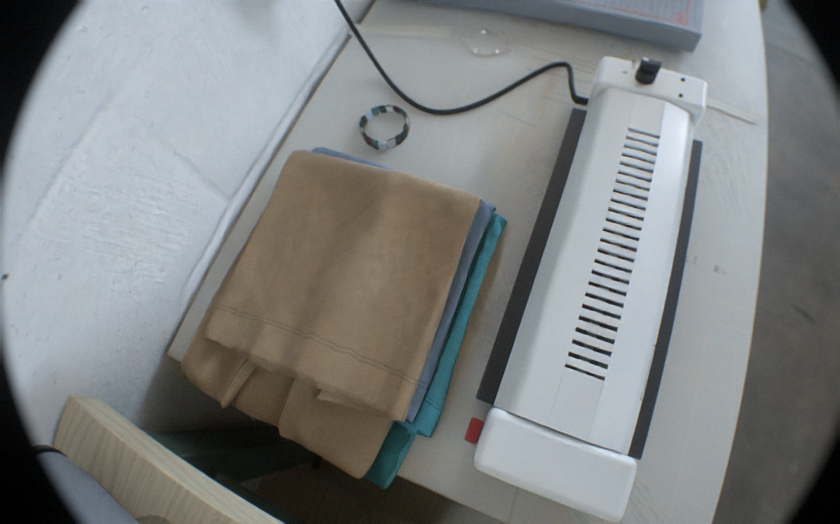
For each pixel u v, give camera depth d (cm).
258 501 41.1
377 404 35.2
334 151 47.2
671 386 34.8
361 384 36.1
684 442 33.0
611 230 33.4
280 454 61.4
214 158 43.1
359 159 46.0
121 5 27.2
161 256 40.3
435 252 39.7
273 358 36.9
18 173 24.0
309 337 35.9
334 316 36.3
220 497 28.8
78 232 30.7
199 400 52.6
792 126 128.3
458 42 53.5
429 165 46.8
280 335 37.9
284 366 36.0
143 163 35.0
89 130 29.0
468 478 34.6
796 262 111.7
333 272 39.2
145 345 41.3
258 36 42.9
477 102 48.3
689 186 37.9
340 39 57.8
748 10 50.0
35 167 25.4
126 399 40.3
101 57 27.6
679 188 34.5
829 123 126.7
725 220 39.6
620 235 34.1
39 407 29.7
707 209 40.3
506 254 41.6
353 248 39.5
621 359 29.6
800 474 90.5
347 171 43.1
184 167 39.9
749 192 40.3
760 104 44.0
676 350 35.9
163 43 32.5
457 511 88.3
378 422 35.4
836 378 97.5
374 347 37.1
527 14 51.9
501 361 34.6
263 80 46.1
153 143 35.3
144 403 42.9
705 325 36.3
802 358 101.8
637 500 31.9
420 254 40.0
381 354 36.9
